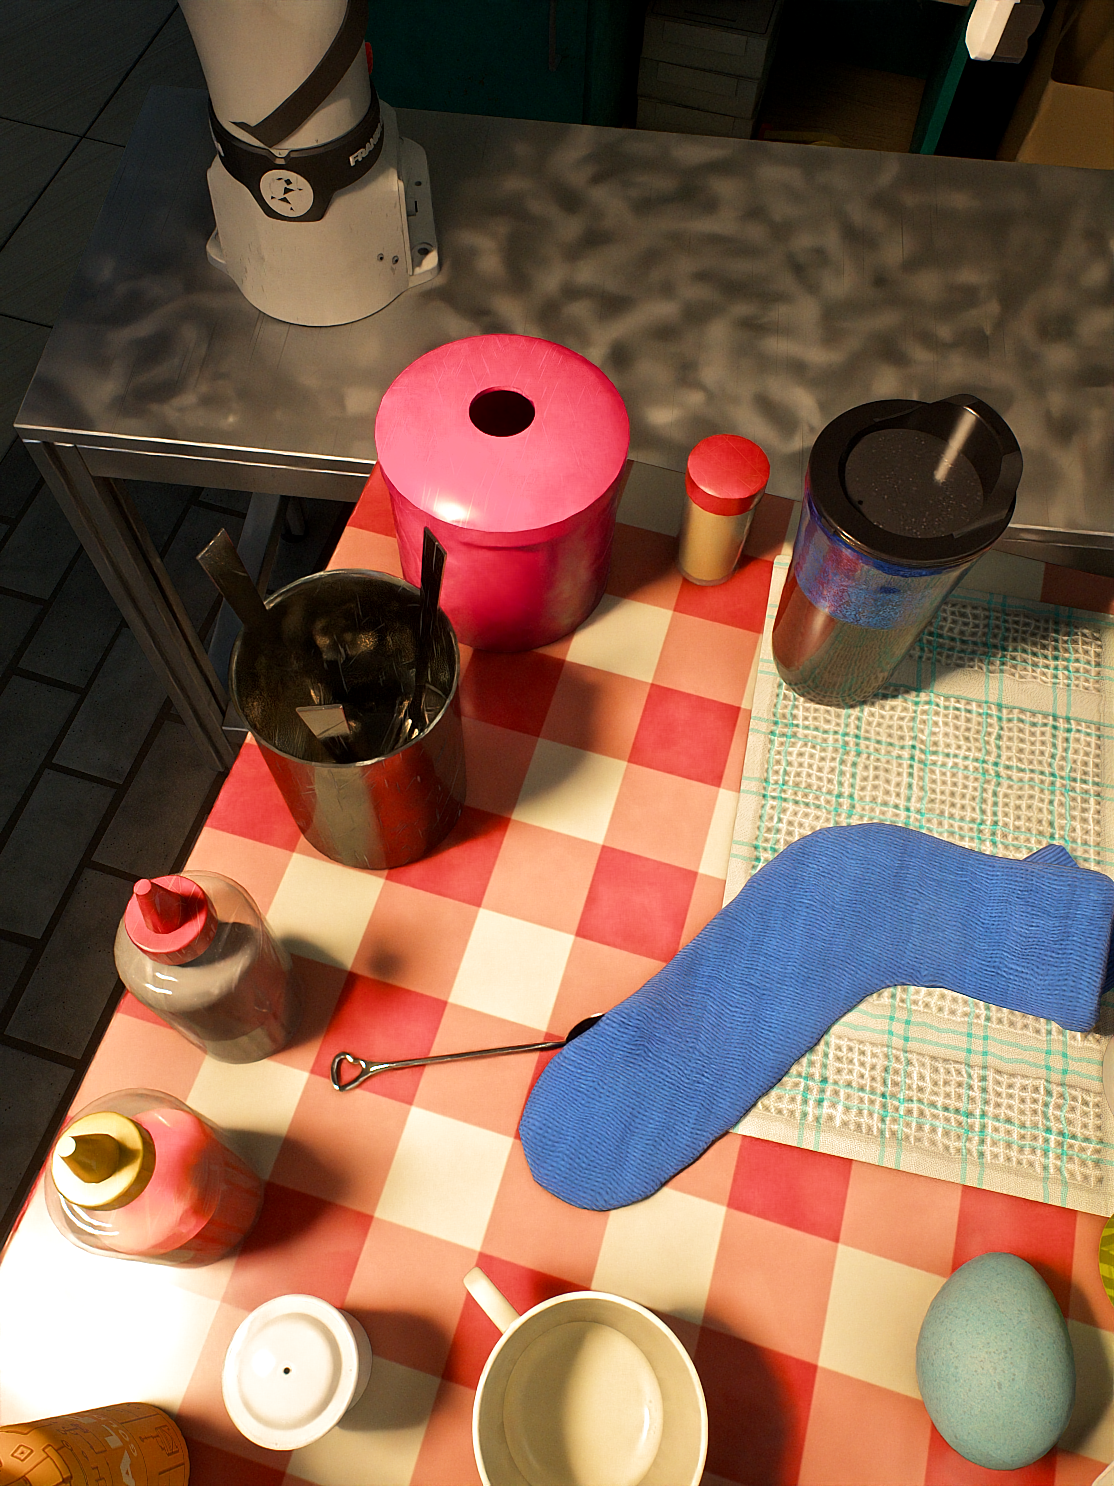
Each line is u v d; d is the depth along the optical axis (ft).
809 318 3.030
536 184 3.237
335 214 2.762
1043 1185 1.717
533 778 2.003
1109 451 2.850
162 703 4.805
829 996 1.808
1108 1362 1.623
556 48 4.972
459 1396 1.589
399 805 1.705
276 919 1.882
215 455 2.836
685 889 1.918
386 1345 1.614
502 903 1.902
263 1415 1.355
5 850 4.504
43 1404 1.576
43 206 6.082
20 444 5.390
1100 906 1.741
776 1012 1.795
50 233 5.995
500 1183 1.710
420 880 1.916
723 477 1.955
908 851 1.919
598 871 1.930
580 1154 1.703
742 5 5.494
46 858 4.492
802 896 1.880
